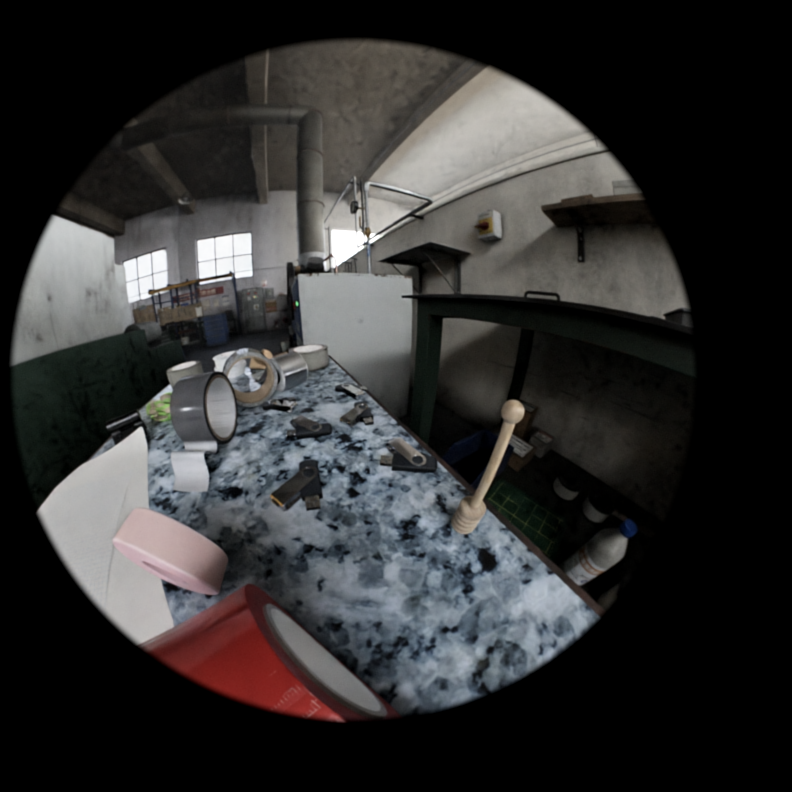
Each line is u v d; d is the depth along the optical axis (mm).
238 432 248
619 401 379
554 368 659
